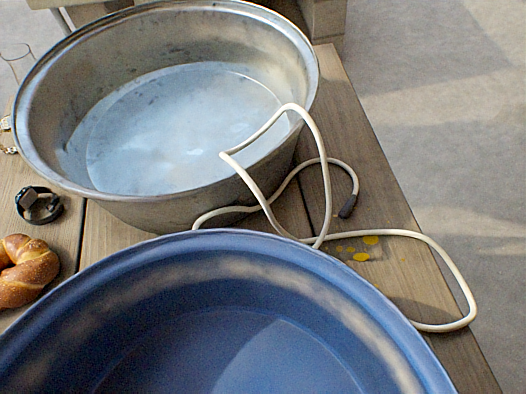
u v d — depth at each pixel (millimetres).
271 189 520
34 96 508
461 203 1360
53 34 2147
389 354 322
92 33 576
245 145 479
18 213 538
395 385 328
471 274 1213
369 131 606
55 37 2129
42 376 349
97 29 580
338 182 554
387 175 555
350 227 511
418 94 1684
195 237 365
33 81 518
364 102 1682
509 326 1122
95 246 523
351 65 1829
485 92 1658
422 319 438
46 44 2097
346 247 495
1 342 321
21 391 335
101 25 584
